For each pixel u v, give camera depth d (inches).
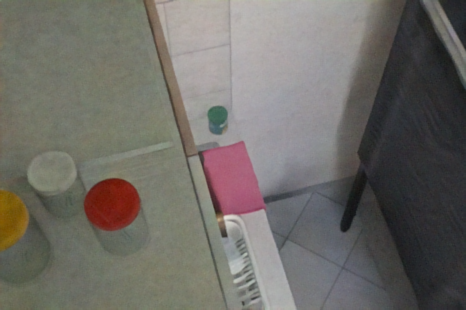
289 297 82.96
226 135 95.21
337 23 86.37
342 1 82.82
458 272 74.08
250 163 92.64
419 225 83.19
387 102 84.76
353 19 86.52
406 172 83.23
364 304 118.44
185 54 83.37
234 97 94.91
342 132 112.47
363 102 105.63
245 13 80.02
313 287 120.19
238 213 88.43
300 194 129.28
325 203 128.65
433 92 70.89
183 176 37.53
